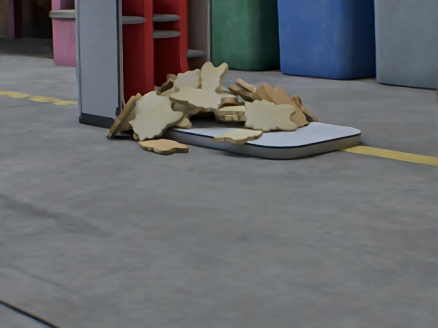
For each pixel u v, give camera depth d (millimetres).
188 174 1264
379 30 2186
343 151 1414
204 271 859
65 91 2133
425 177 1235
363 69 2331
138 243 948
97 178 1243
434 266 865
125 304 775
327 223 1017
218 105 1498
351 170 1281
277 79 2328
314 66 2346
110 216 1052
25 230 996
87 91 1651
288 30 2384
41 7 3791
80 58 1654
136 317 746
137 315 750
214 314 751
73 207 1093
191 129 1492
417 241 946
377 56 2209
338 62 2291
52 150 1438
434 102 1923
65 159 1369
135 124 1504
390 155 1376
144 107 1526
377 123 1666
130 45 1635
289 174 1259
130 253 915
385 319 736
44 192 1167
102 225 1015
